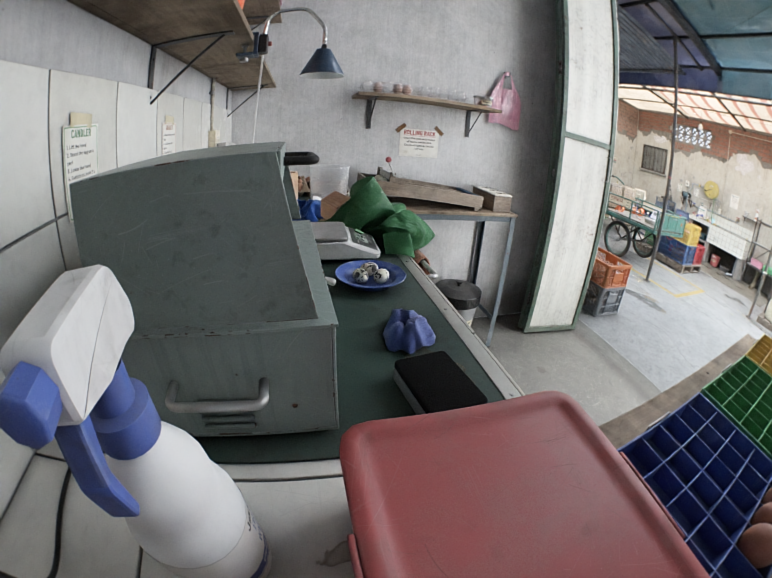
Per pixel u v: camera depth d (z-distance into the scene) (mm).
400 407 345
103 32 268
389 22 1339
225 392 253
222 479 150
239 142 1451
